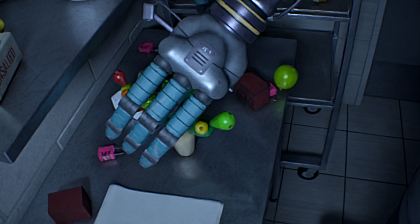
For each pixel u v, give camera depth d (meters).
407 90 1.960
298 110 2.065
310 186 1.725
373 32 1.682
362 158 1.797
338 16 1.084
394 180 1.687
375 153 1.807
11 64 0.462
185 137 0.774
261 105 0.909
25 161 0.778
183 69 0.513
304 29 1.786
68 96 0.904
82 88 0.959
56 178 0.827
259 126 0.872
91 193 0.790
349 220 1.581
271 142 0.835
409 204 0.569
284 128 1.986
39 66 0.479
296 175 1.776
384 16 1.692
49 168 0.866
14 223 0.762
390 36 1.759
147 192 0.775
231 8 0.514
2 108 0.429
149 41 1.159
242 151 0.827
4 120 0.413
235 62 0.544
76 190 0.737
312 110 2.001
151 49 1.118
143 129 0.551
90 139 0.900
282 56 1.040
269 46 1.078
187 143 0.787
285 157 1.677
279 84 0.907
